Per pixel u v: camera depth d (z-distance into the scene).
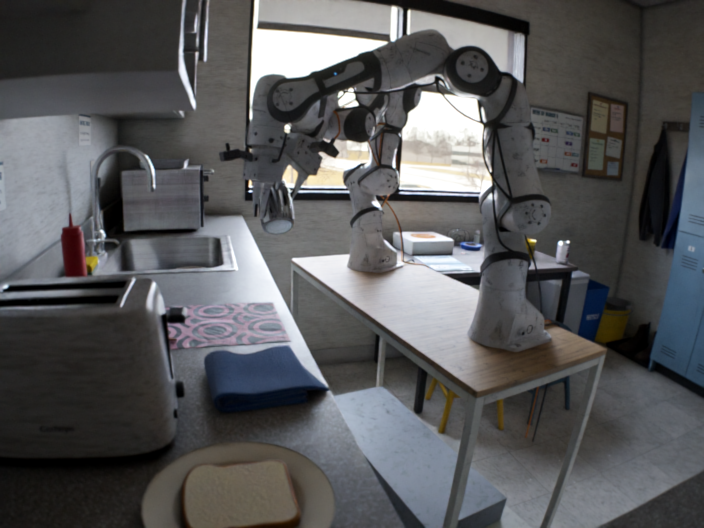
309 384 0.656
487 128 0.973
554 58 2.631
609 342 3.059
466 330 1.157
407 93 1.489
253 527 0.383
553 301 2.704
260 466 0.469
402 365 2.729
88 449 0.451
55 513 0.379
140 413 0.467
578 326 2.820
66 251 0.936
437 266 2.112
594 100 2.794
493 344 1.056
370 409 1.801
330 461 0.520
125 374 0.450
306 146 1.167
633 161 3.067
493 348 1.052
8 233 0.819
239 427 0.575
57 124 1.118
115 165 1.984
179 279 1.187
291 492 0.433
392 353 2.827
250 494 0.425
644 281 3.067
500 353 1.026
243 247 1.583
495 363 0.975
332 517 0.411
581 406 1.104
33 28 0.333
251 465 0.470
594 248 3.147
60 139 1.156
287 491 0.434
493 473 1.765
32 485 0.410
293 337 0.868
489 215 1.052
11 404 0.411
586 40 2.670
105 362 0.437
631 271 3.190
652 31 2.705
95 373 0.436
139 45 0.371
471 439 0.888
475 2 2.378
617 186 3.072
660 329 2.536
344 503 0.451
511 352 1.032
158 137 2.094
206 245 1.731
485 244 1.065
